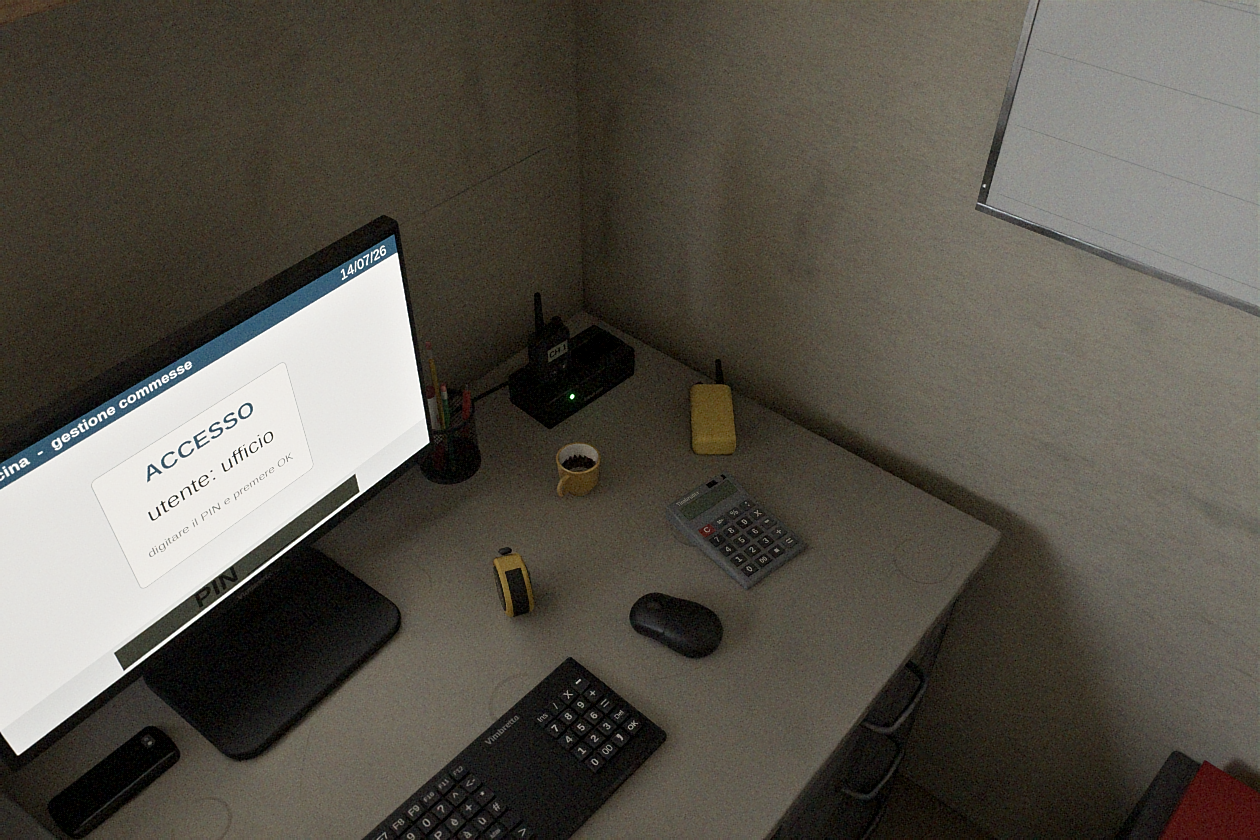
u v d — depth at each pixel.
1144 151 1.033
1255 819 1.277
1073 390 1.243
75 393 0.866
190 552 1.023
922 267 1.293
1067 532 1.359
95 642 0.974
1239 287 1.041
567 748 1.087
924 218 1.254
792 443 1.452
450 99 1.343
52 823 1.042
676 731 1.123
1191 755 1.417
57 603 0.921
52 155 0.988
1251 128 0.960
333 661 1.167
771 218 1.411
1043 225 1.143
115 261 1.085
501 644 1.203
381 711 1.138
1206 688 1.342
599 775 1.070
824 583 1.272
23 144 0.963
